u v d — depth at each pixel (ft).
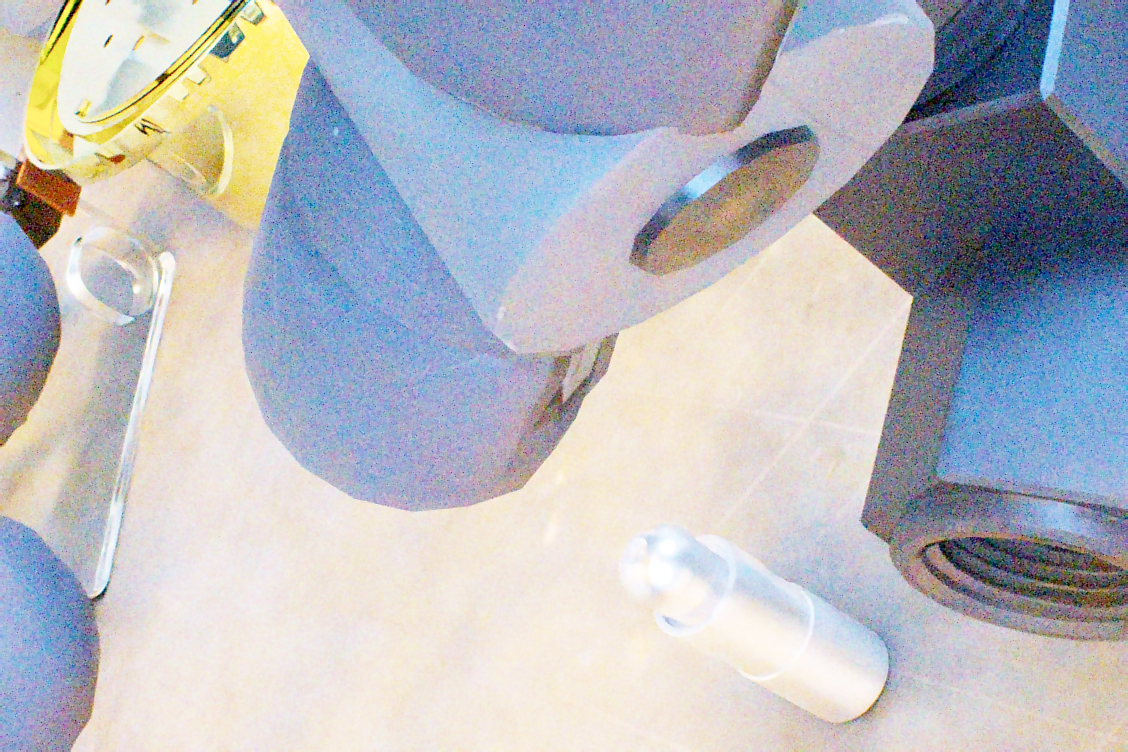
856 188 0.398
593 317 0.200
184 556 1.093
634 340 0.845
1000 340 0.381
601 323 0.204
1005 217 0.390
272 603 0.982
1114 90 0.361
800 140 0.182
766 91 0.168
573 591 0.786
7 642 0.231
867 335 0.723
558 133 0.165
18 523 0.251
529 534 0.832
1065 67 0.349
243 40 1.015
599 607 0.767
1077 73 0.352
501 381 0.219
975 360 0.381
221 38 1.011
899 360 0.429
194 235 1.349
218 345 1.211
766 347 0.768
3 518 0.248
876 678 0.615
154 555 1.127
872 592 0.652
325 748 0.872
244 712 0.947
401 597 0.887
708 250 0.197
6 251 0.282
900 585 0.643
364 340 0.218
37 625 0.236
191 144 1.136
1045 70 0.346
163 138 1.066
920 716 0.606
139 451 1.227
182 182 1.206
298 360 0.234
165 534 1.129
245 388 1.144
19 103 1.912
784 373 0.751
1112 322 0.375
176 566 1.095
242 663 0.975
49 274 0.295
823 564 0.678
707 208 0.183
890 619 0.639
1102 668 0.558
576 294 0.189
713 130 0.166
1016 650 0.588
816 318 0.753
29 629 0.234
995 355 0.380
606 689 0.737
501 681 0.793
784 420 0.736
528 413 0.230
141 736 1.023
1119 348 0.372
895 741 0.609
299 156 0.211
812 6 0.165
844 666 0.605
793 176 0.191
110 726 1.059
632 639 0.740
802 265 0.777
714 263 0.209
